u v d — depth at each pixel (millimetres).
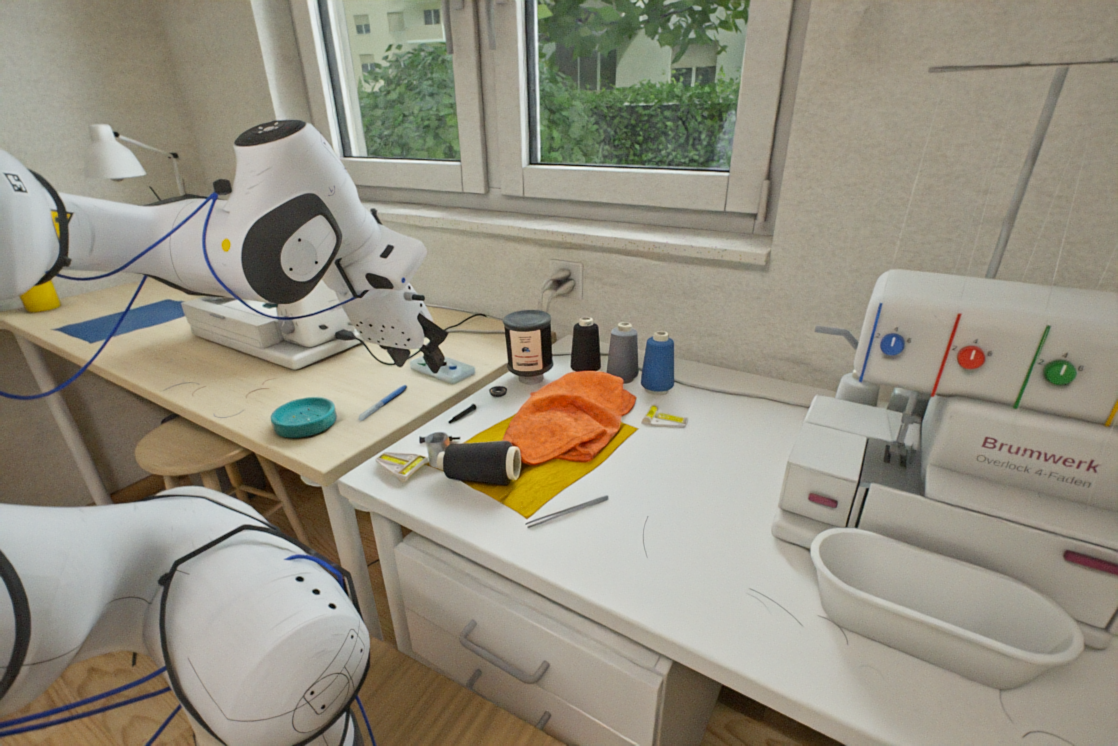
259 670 313
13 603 262
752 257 979
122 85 1633
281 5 1509
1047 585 508
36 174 392
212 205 495
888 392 972
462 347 1204
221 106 1681
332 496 854
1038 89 729
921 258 870
